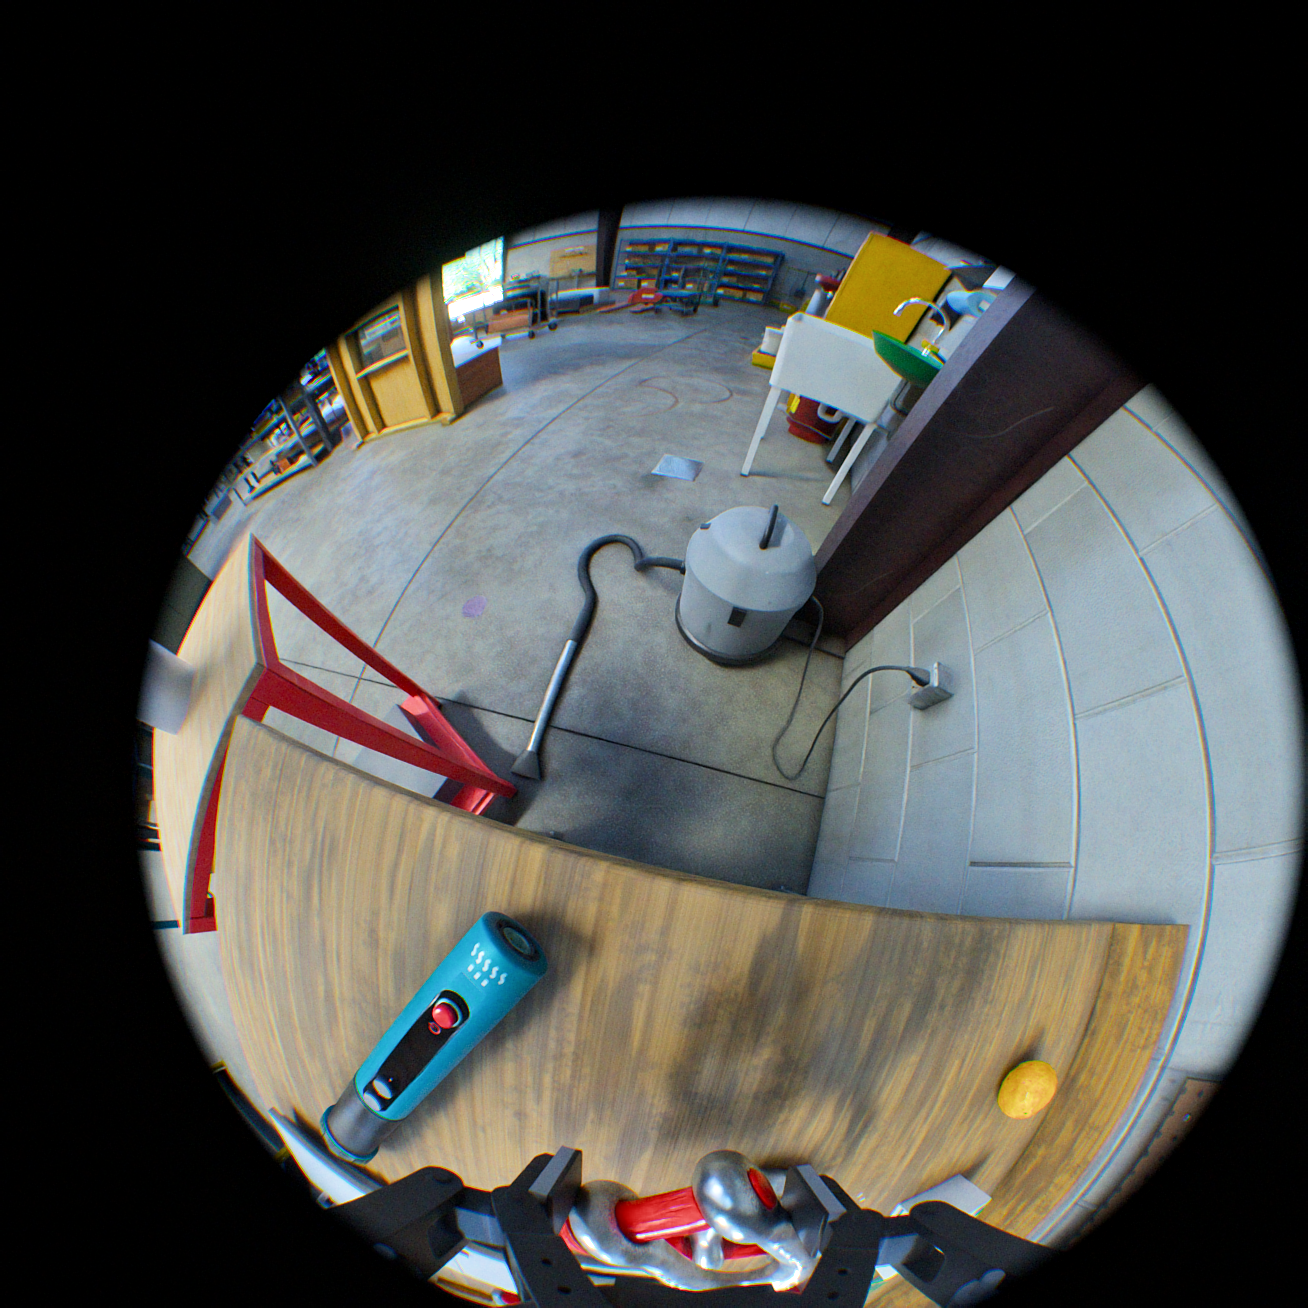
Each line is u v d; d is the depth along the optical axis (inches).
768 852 42.04
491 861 4.78
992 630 20.75
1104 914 9.38
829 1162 4.79
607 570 43.75
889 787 31.33
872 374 25.39
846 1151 4.90
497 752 37.53
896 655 34.45
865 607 40.79
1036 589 16.16
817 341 22.13
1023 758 17.02
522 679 39.35
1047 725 15.40
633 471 47.90
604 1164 4.03
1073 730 13.59
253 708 5.06
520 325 47.57
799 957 5.47
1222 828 3.86
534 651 40.14
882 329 28.05
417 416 38.84
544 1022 4.50
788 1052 5.15
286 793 3.78
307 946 3.42
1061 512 12.43
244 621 4.09
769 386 64.32
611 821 39.12
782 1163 4.64
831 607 42.78
